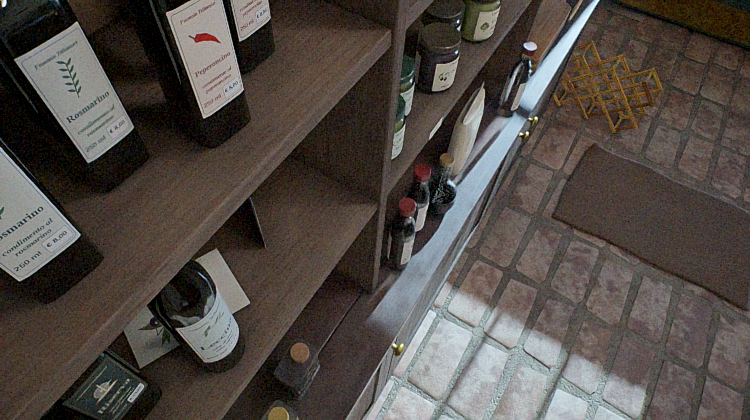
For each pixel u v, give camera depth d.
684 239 2.037
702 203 2.141
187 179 0.376
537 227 2.050
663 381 1.714
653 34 2.809
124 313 0.322
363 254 0.912
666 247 2.010
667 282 1.932
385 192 0.741
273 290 0.661
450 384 1.681
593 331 1.805
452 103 0.878
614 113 2.440
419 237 1.112
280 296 0.657
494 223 2.053
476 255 1.965
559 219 2.065
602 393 1.683
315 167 0.772
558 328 1.805
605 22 2.859
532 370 1.716
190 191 0.370
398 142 0.757
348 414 0.898
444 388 1.670
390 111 0.585
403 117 0.741
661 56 2.703
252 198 0.743
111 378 0.466
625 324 1.828
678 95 2.533
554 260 1.966
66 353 0.300
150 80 0.435
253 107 0.421
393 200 1.166
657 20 2.886
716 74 2.637
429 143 1.270
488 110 1.345
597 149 2.276
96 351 0.315
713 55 2.730
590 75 2.233
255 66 0.450
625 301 1.879
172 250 0.342
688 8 2.759
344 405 0.906
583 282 1.914
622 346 1.778
